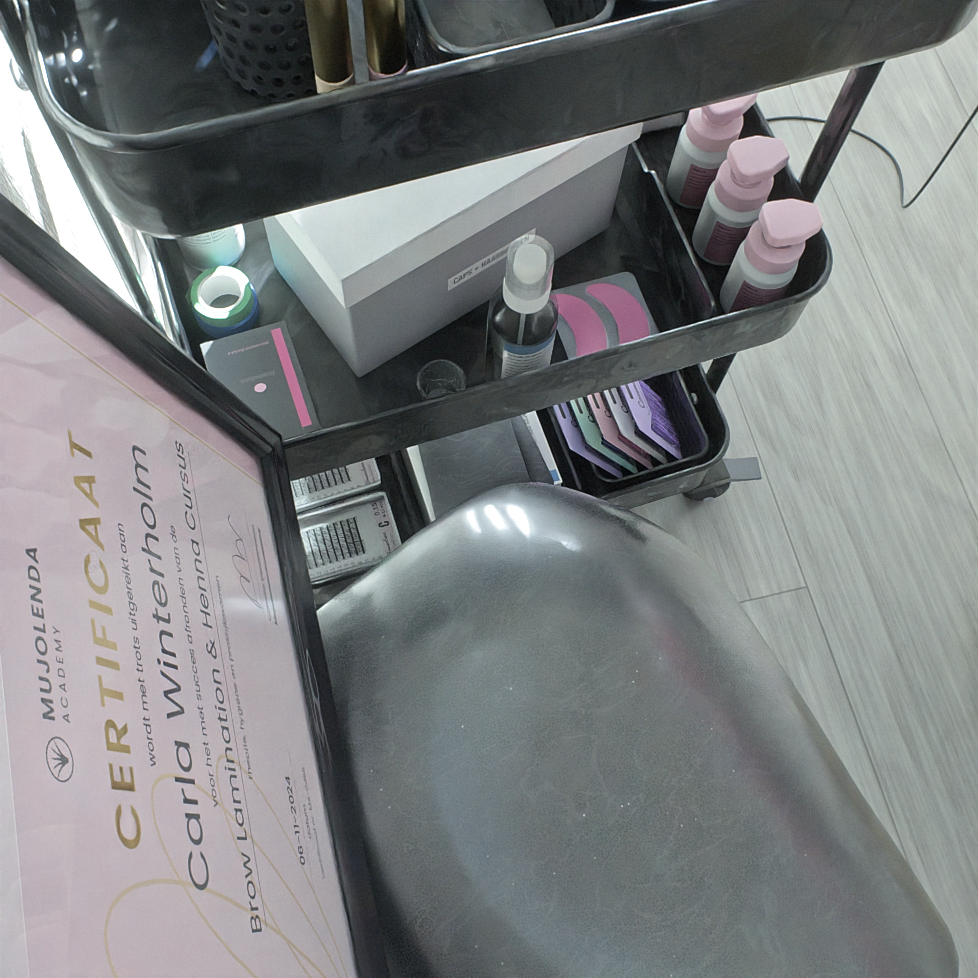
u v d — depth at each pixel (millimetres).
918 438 1163
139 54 502
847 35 485
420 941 445
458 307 763
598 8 458
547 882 446
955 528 1128
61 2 511
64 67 455
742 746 480
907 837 1016
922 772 1037
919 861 1008
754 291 743
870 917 455
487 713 467
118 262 570
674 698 479
